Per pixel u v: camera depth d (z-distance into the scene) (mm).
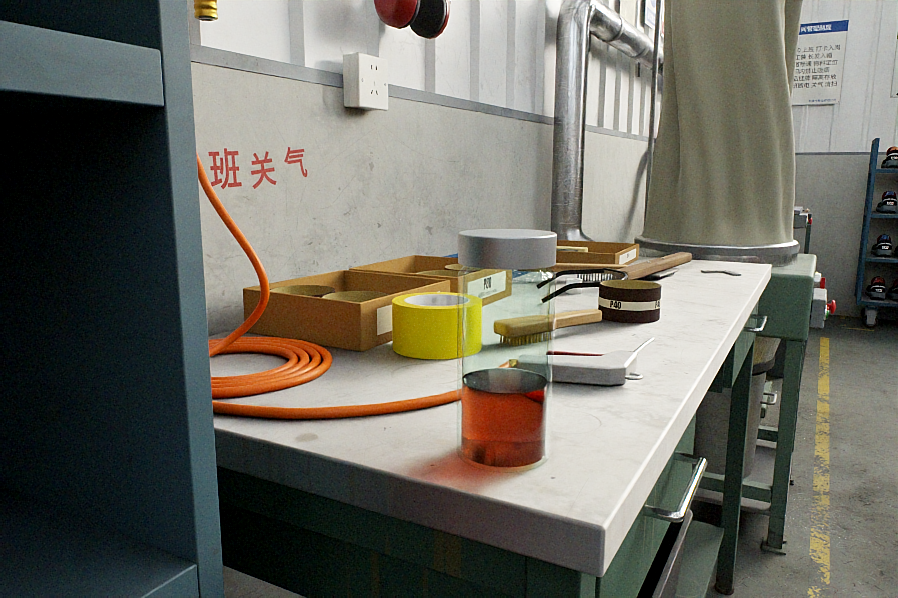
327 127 1100
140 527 442
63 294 442
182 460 410
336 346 835
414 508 482
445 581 557
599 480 478
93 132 402
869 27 4820
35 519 471
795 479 2396
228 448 568
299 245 1066
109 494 453
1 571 409
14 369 485
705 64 1924
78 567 414
